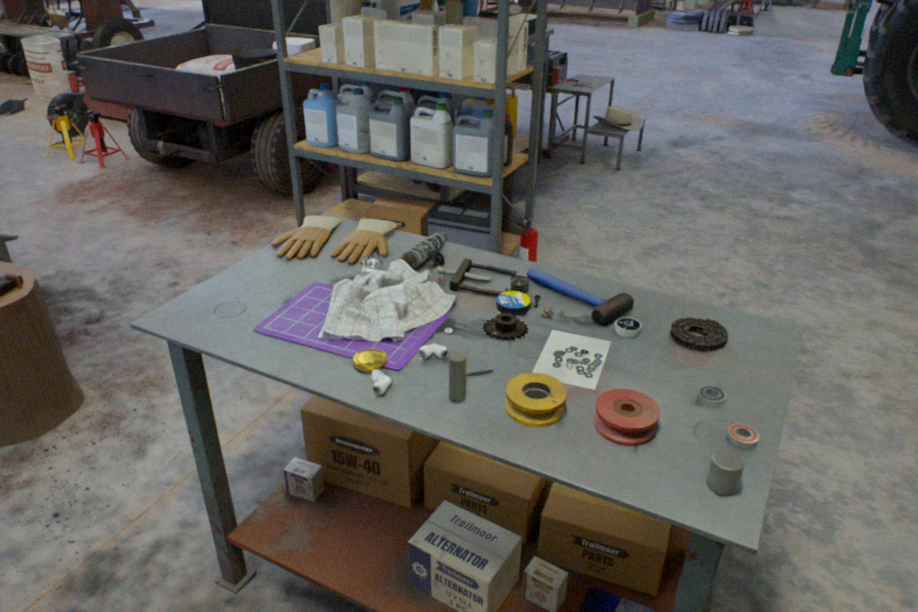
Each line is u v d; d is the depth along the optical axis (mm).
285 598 1960
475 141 3135
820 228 4125
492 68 2951
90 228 4059
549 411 1254
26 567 2043
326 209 4319
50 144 5363
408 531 1910
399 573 1793
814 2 11781
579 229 4091
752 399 1341
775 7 11834
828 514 2237
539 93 3303
